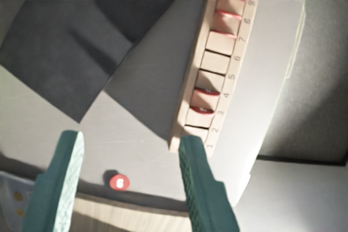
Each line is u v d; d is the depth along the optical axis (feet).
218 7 0.875
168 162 1.226
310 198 3.789
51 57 0.898
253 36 1.020
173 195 1.323
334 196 3.972
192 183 0.329
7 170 1.115
